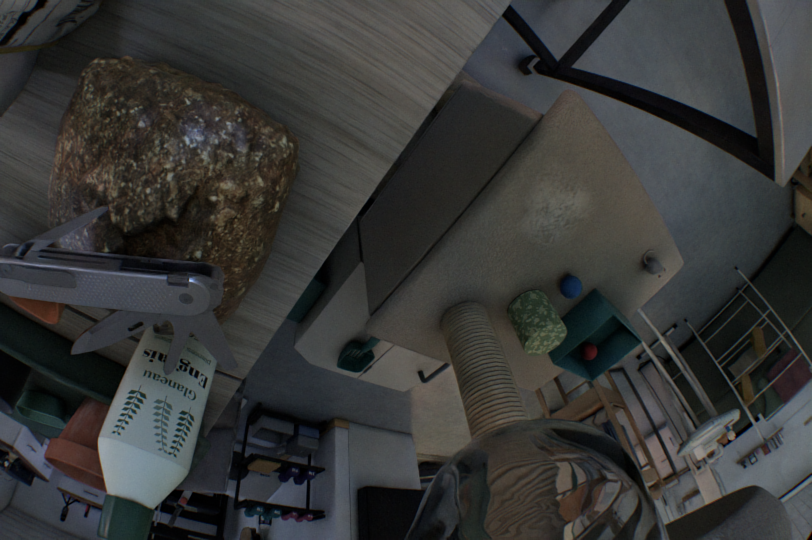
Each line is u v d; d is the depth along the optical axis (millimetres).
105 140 112
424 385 1859
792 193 978
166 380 218
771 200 1036
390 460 2054
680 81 765
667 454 1370
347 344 931
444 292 499
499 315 538
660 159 978
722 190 1036
